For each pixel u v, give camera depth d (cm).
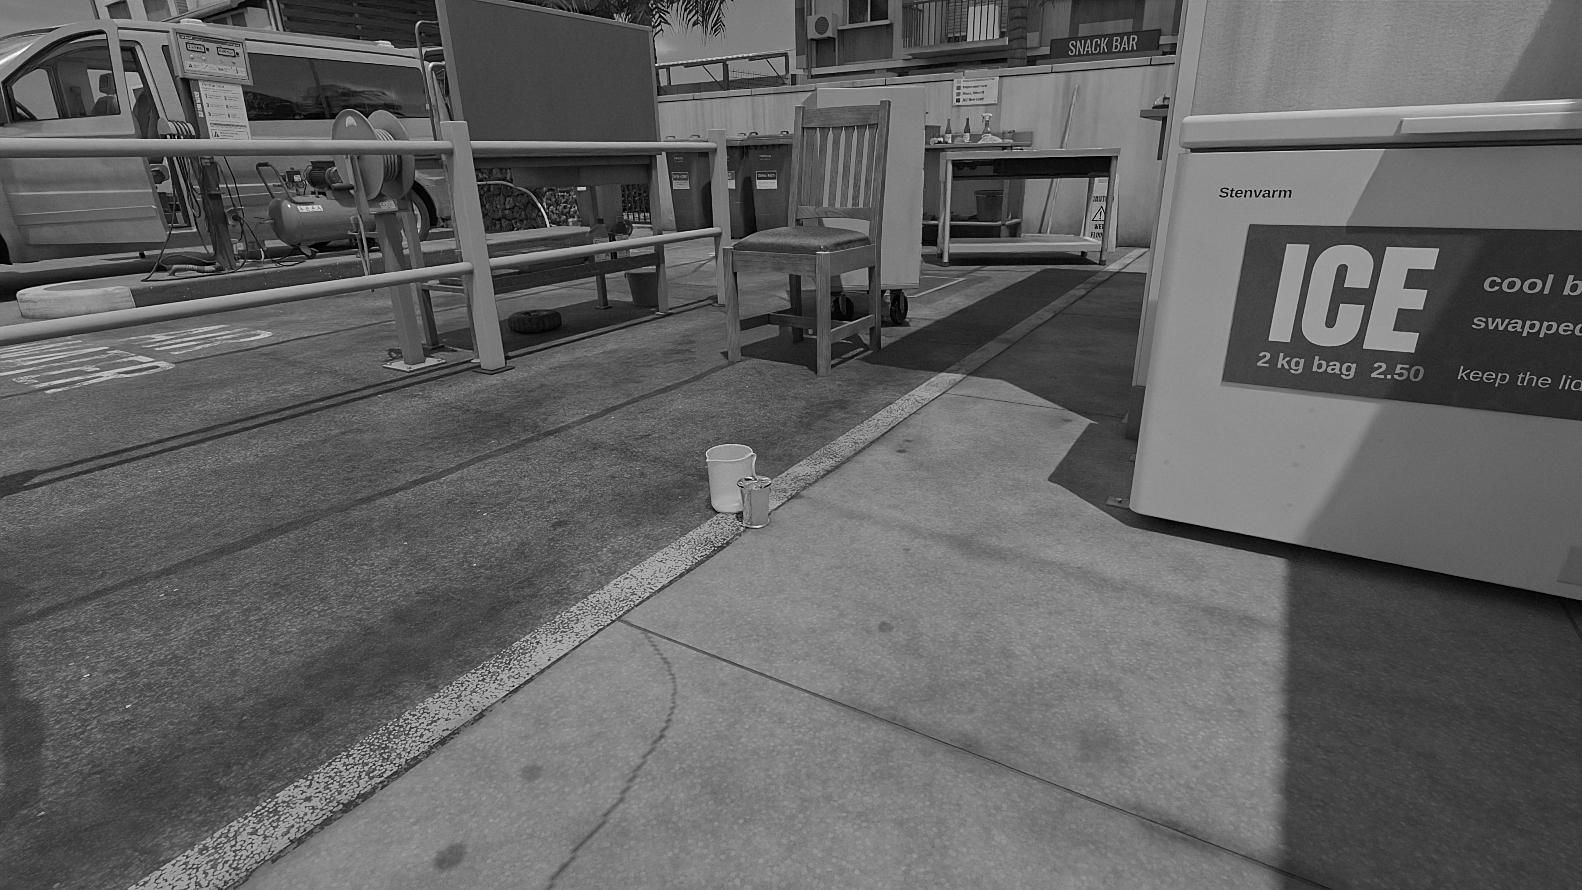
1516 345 126.5
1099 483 193.5
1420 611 137.4
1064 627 135.3
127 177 498.3
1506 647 127.1
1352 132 129.0
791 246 290.7
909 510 181.3
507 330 391.0
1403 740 107.8
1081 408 250.4
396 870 91.6
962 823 96.1
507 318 421.7
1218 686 119.5
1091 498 185.3
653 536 172.2
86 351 367.1
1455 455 135.4
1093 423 236.3
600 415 255.7
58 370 332.4
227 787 104.8
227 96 507.2
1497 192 122.3
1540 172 119.0
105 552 171.0
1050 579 150.6
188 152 215.4
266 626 141.7
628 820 97.8
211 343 377.7
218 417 263.3
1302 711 113.8
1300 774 102.4
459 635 137.6
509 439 235.4
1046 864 90.3
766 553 163.2
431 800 101.6
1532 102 117.3
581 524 178.8
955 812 97.8
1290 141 133.9
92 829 98.6
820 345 292.1
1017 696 118.4
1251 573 151.0
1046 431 230.5
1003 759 106.1
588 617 141.4
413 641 136.2
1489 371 129.3
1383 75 171.2
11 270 694.6
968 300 441.2
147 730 116.0
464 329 395.9
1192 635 132.2
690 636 135.3
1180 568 153.4
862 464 209.1
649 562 161.1
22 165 498.5
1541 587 134.7
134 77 1741.6
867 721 113.9
